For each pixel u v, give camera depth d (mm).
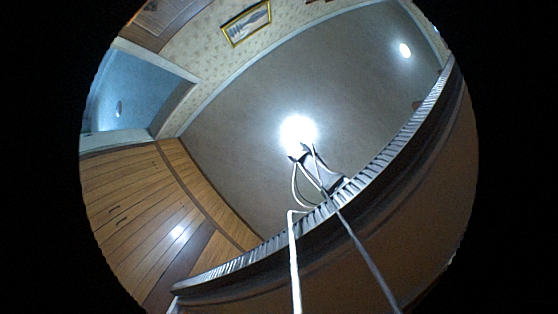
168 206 1281
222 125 2189
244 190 2369
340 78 2034
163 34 577
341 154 2246
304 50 1964
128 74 1947
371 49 1899
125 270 417
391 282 259
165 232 1044
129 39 358
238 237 2018
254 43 1520
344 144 2218
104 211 521
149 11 314
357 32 1846
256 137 2218
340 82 2046
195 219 1532
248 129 2198
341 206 186
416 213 212
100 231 386
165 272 751
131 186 943
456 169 194
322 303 262
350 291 253
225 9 764
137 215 854
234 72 1871
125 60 1852
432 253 250
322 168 430
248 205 2416
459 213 224
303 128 2093
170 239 1045
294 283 94
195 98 1701
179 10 495
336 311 278
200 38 897
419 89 1973
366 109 2109
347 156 2250
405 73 1937
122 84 1983
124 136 1051
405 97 2031
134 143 1204
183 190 1650
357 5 1609
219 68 1530
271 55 1988
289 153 580
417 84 1957
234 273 211
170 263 863
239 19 968
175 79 2039
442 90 145
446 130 139
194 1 508
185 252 1096
